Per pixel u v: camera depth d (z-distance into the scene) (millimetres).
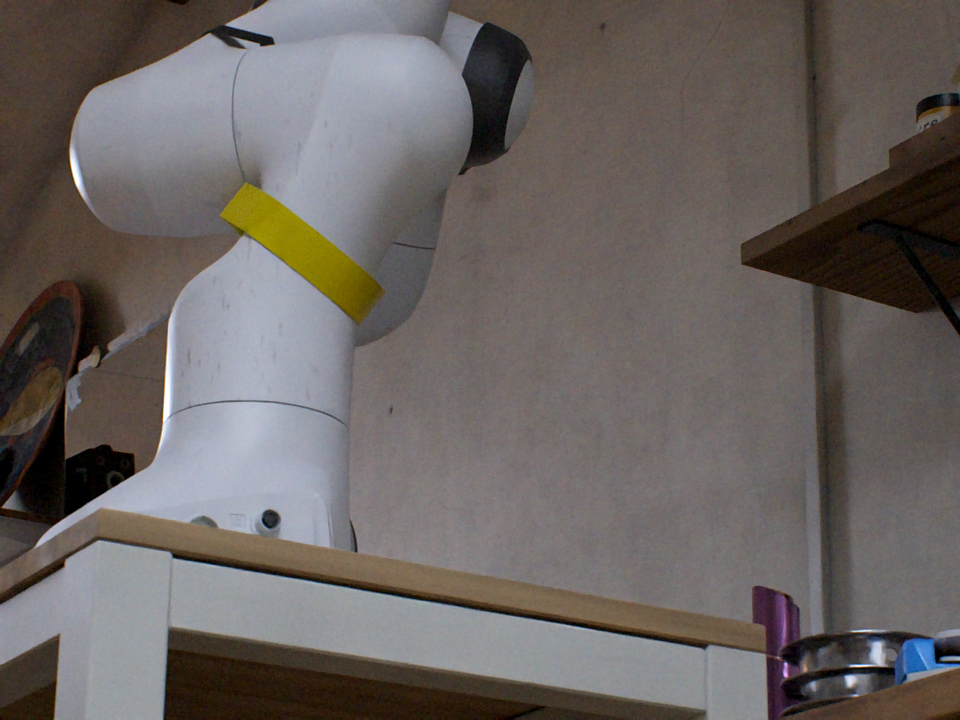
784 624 1640
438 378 3071
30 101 4106
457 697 1533
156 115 1611
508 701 1541
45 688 1524
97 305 3965
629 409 2731
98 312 3956
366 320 2015
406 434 3108
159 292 3784
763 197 2609
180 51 1660
